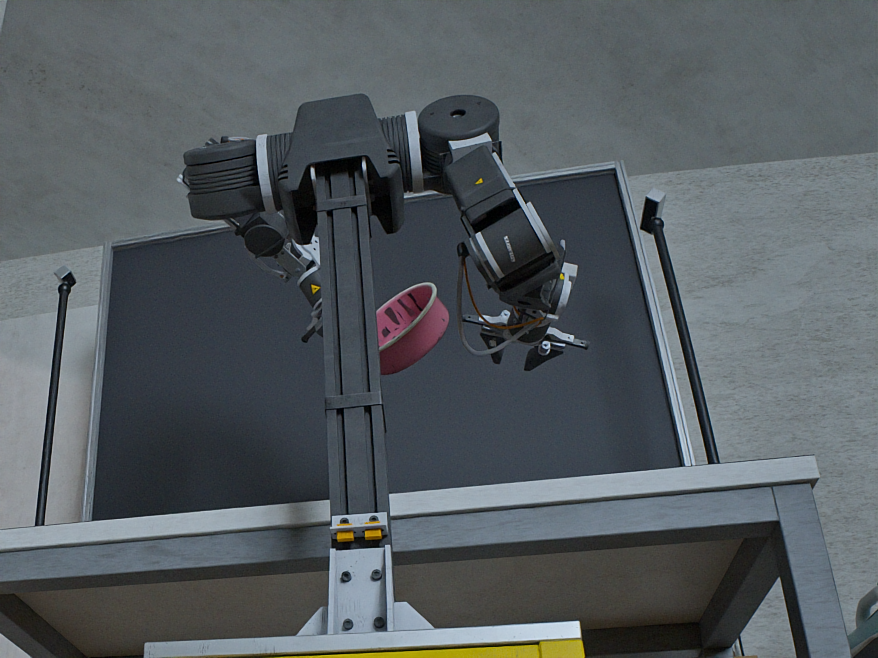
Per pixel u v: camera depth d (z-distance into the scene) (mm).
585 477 1247
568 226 2081
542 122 2747
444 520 1293
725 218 2752
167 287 2346
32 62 2673
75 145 2946
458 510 1285
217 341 2234
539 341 1369
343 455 1071
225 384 2178
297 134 1245
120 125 2866
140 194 3121
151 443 2171
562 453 1872
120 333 2330
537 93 2656
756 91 2566
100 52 2633
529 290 1160
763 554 1245
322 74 2657
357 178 1219
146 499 2114
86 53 2638
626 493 1221
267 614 1669
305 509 1350
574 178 2125
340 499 1049
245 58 2626
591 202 2089
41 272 3374
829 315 2539
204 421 2153
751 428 2472
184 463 2123
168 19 2527
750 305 2617
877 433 2370
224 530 1377
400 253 2184
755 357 2550
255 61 2633
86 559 1434
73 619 1740
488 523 1272
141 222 3238
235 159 1263
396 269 2169
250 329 2220
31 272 3387
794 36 2390
